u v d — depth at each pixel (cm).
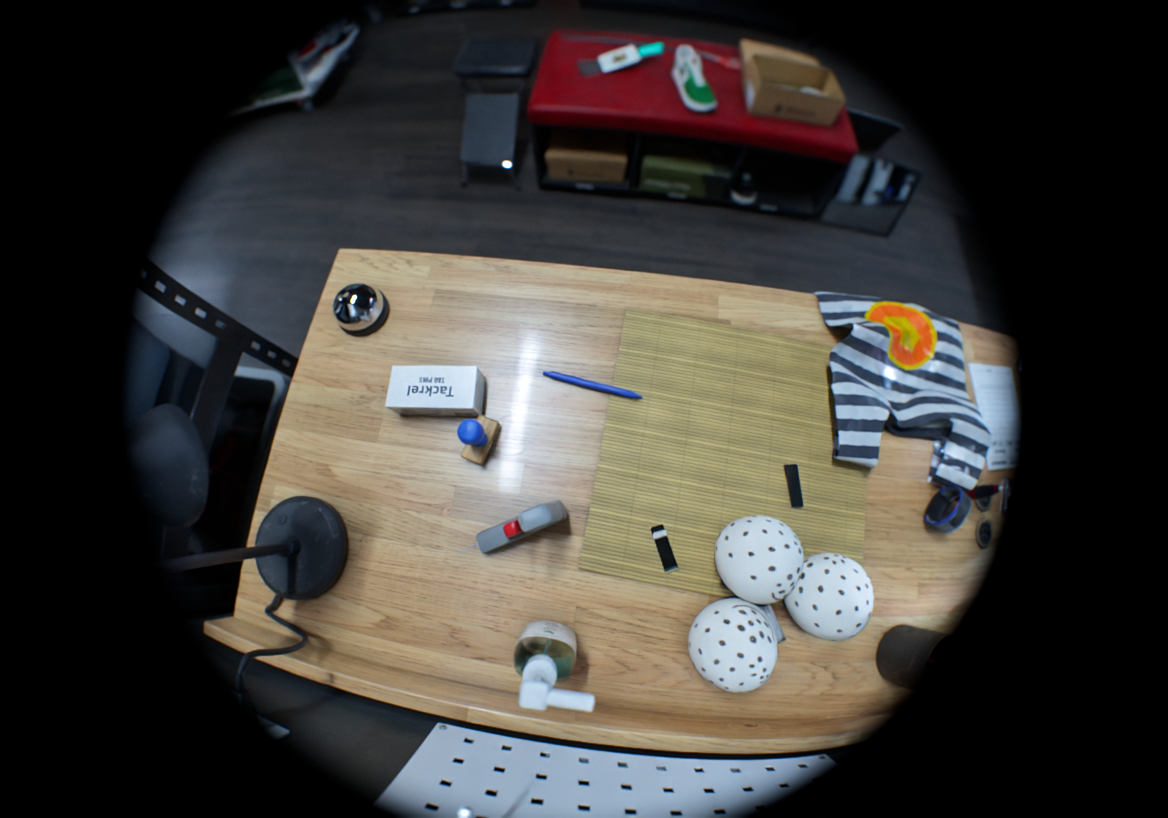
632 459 52.1
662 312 58.7
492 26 223.5
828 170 149.7
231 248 177.2
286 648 36.2
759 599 40.1
